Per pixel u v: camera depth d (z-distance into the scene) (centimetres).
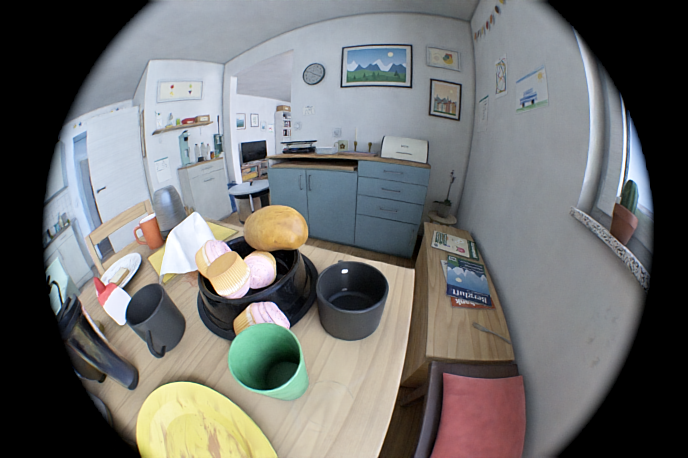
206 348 16.2
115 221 29.5
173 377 10.3
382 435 10.0
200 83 130.1
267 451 6.4
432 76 107.3
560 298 24.5
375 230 150.2
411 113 132.7
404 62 107.8
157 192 28.0
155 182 127.2
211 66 129.2
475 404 22.2
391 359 18.4
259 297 19.8
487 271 75.0
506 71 44.8
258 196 176.8
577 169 19.7
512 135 58.2
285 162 167.6
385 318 24.1
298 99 156.4
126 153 85.0
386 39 98.9
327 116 158.3
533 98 32.6
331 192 147.3
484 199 97.9
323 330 22.1
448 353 41.8
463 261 81.3
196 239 27.9
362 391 14.8
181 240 27.2
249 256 25.4
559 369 13.3
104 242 127.5
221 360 15.5
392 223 141.9
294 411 12.1
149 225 30.3
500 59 44.9
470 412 20.7
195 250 27.6
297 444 8.6
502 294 59.6
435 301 61.2
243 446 6.5
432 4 51.0
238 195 165.7
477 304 56.8
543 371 18.9
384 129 148.5
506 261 62.8
